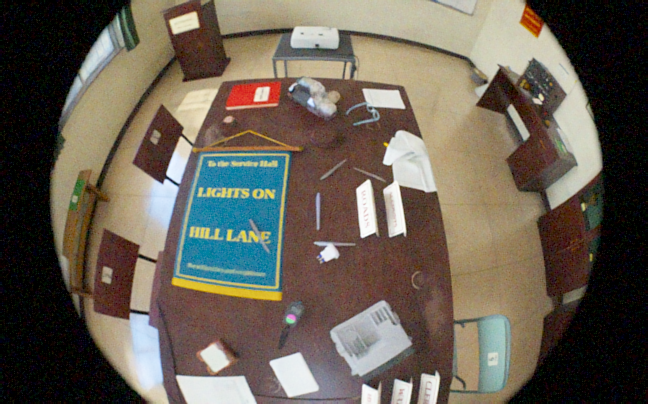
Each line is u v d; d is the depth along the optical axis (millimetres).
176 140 1061
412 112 1071
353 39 2906
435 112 2205
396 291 676
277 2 2388
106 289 537
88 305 938
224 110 1002
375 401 441
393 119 1031
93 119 1249
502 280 1388
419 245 753
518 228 1617
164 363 469
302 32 1152
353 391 509
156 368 899
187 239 704
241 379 499
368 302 657
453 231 1579
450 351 568
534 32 1251
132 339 962
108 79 1307
